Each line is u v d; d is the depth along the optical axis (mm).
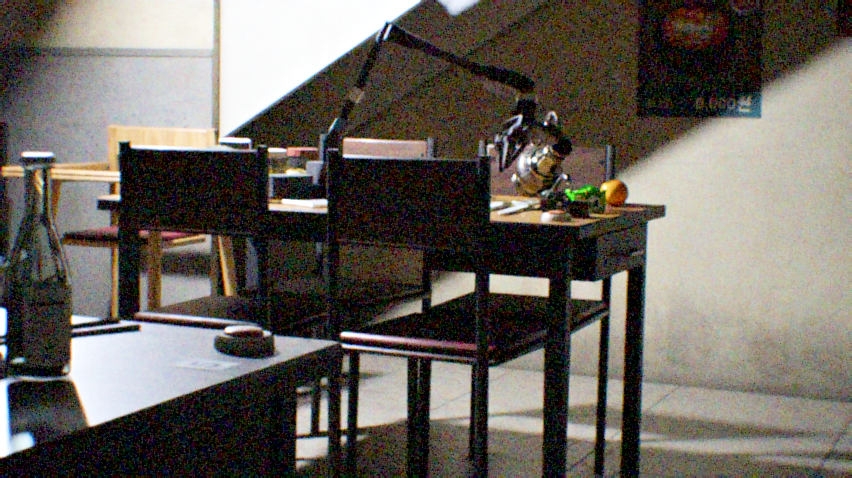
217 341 1450
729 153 4828
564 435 3044
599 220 3077
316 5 4394
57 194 4188
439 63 5169
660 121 4913
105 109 4675
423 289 3961
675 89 4881
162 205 3227
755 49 4765
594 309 3605
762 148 4784
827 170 4707
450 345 3010
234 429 1323
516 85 3366
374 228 3006
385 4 4303
